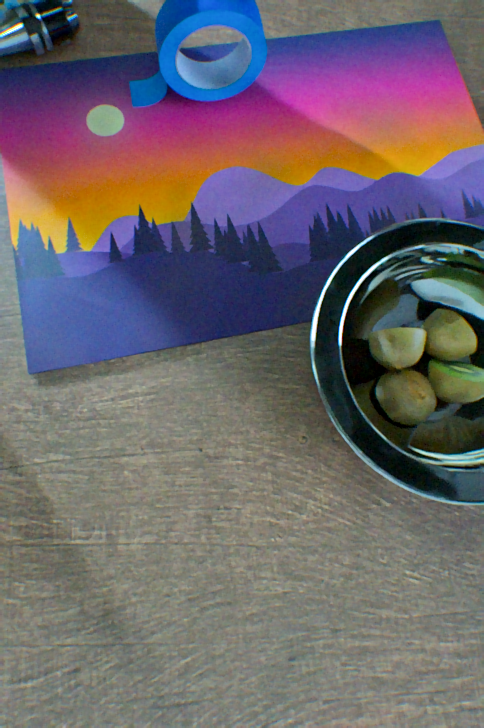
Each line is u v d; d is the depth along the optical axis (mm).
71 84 557
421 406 460
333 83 585
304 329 508
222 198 535
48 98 550
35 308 488
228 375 489
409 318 519
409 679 433
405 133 575
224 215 530
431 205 553
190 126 555
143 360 487
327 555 454
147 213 524
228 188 539
